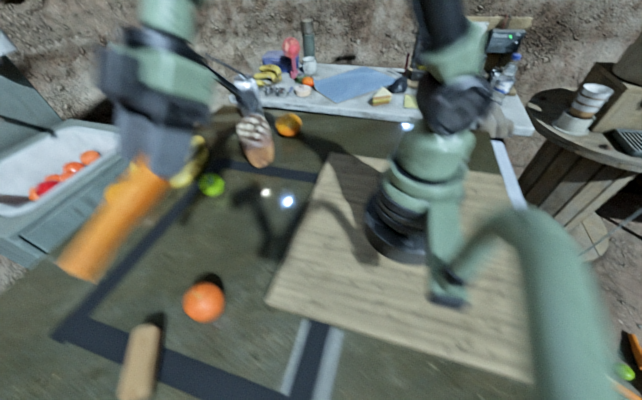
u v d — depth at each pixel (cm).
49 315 44.1
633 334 112.7
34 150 81.4
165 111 21.7
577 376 8.0
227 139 81.7
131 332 41.5
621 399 7.6
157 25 21.9
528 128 105.6
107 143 86.6
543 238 11.8
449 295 27.5
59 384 36.9
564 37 167.4
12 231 57.3
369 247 48.7
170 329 41.6
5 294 47.3
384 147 74.6
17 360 39.4
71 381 37.1
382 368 36.5
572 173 121.5
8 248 66.7
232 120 90.4
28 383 37.2
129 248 53.3
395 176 38.5
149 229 56.7
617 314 120.8
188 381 36.4
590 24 160.1
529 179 142.8
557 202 132.9
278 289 43.7
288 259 47.7
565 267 10.4
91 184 70.8
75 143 90.9
